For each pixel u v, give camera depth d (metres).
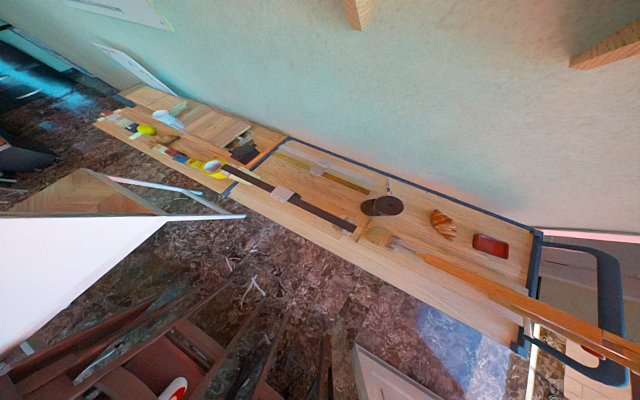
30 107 2.008
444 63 0.202
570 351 0.870
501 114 0.227
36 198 0.624
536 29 0.147
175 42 0.421
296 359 0.878
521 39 0.156
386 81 0.259
